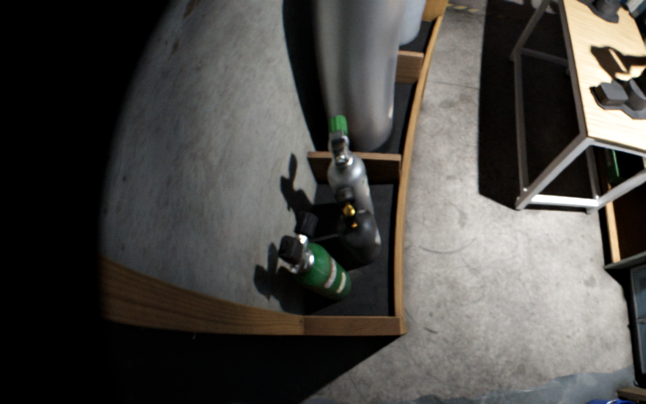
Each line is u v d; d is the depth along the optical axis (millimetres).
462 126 1511
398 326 538
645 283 1679
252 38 143
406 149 726
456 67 1553
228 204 201
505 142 1637
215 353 577
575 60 1043
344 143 369
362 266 636
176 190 88
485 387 1299
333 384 926
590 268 1758
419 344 1188
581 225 1790
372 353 1062
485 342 1353
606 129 1031
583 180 1874
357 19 279
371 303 632
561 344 1557
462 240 1399
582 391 1553
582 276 1717
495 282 1446
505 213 1551
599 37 1171
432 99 1437
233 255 223
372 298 636
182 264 107
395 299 646
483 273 1423
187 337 467
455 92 1522
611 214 1788
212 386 518
